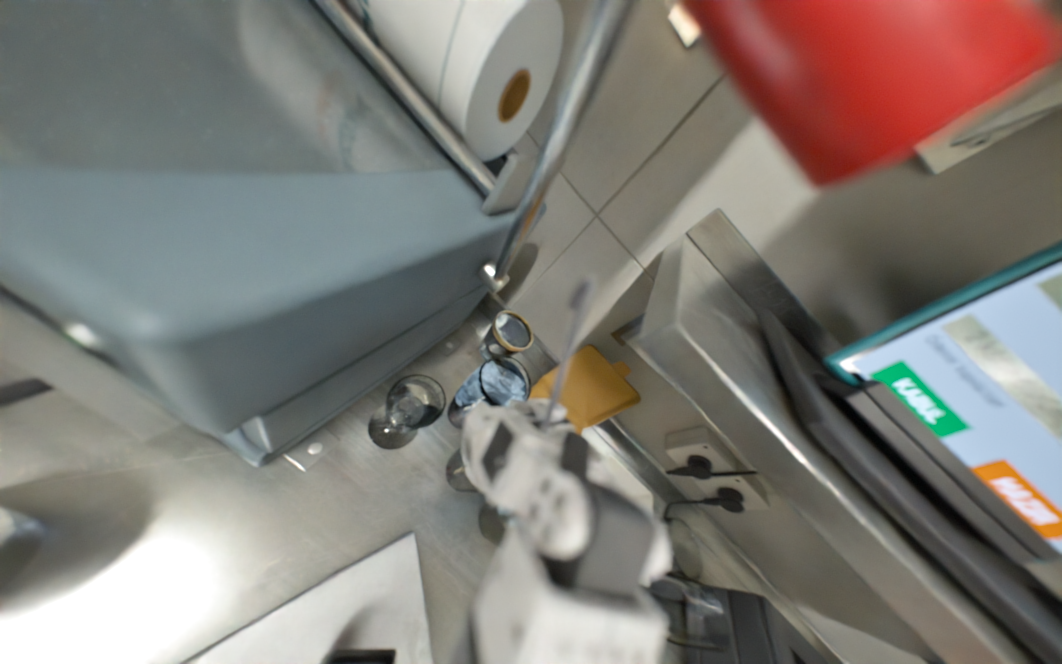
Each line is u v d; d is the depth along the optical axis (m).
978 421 0.217
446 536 0.356
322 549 0.292
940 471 0.220
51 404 0.254
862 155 0.070
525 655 0.075
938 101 0.063
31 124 0.101
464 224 0.209
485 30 0.174
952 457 0.216
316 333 0.152
